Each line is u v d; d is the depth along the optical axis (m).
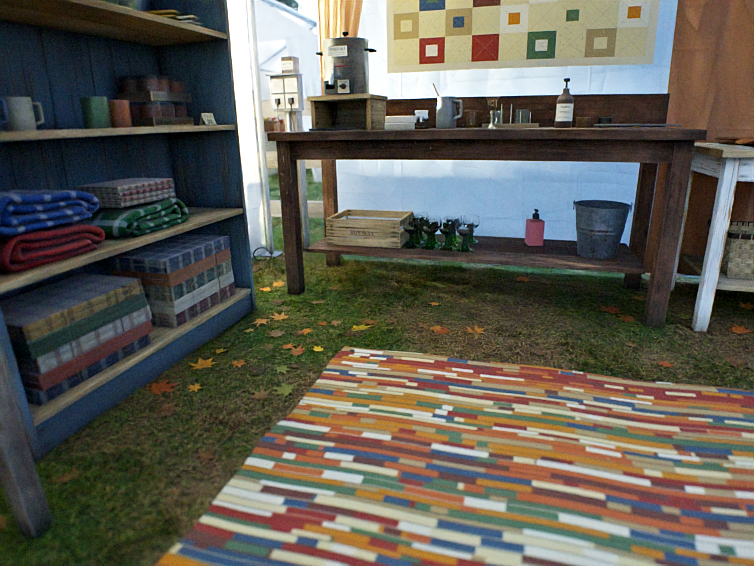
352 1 2.628
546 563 0.940
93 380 1.448
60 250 1.336
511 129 1.934
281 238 3.715
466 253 2.324
